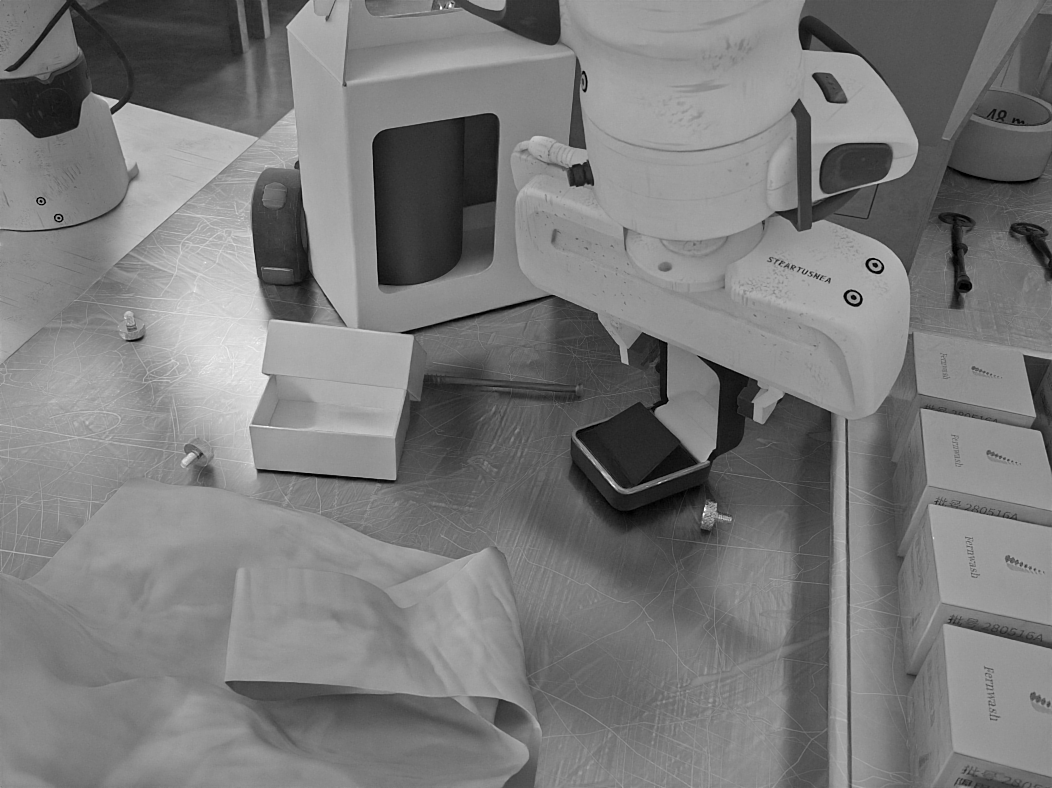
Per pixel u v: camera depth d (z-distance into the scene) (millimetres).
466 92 570
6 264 885
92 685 394
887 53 601
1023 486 485
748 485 556
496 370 627
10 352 785
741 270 425
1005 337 689
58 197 928
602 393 614
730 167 373
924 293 729
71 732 353
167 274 692
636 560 507
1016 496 479
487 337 654
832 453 514
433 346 643
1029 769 363
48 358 611
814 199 404
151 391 591
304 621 417
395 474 538
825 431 597
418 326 654
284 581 428
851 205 680
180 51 3045
